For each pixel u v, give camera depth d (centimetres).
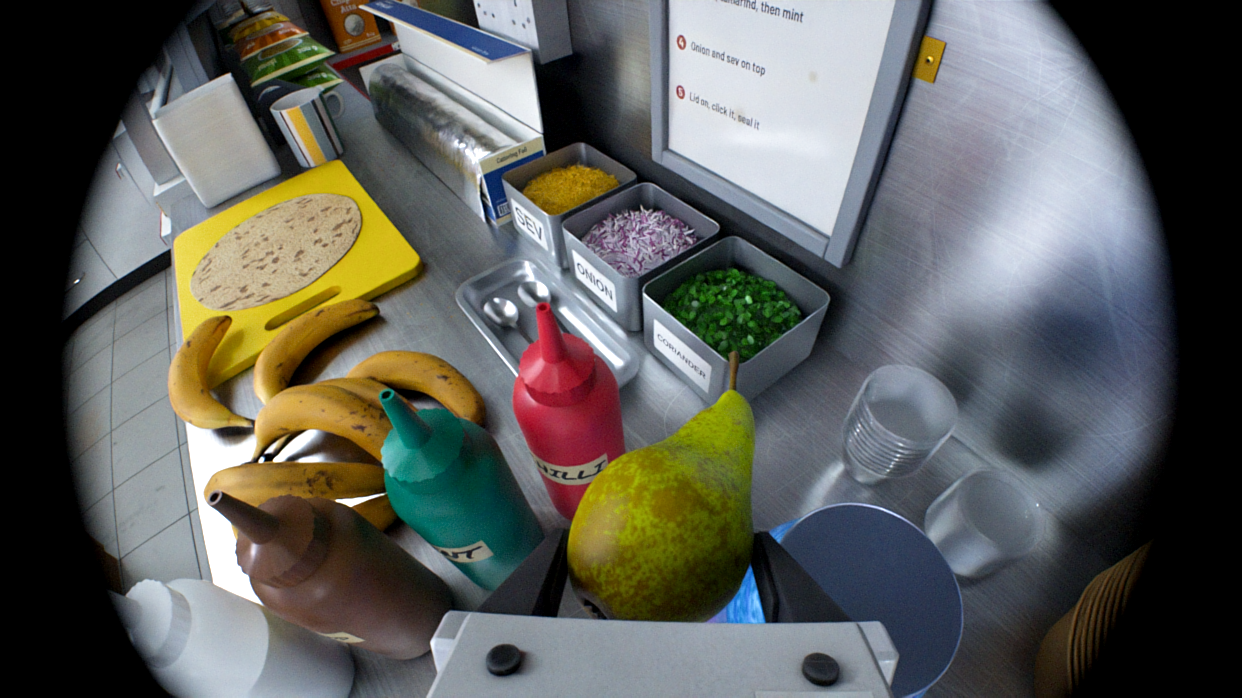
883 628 10.4
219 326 46.0
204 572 121.5
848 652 8.0
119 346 183.4
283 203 64.0
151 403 161.6
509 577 13.4
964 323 31.7
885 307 36.6
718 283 42.9
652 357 44.2
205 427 39.8
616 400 26.4
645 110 47.2
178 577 120.4
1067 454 29.3
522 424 25.8
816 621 11.2
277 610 19.7
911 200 30.4
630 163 54.2
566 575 15.4
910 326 35.6
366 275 52.4
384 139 76.7
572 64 52.7
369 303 48.7
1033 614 28.3
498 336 46.3
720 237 48.4
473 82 62.1
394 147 74.4
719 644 8.4
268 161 70.1
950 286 31.2
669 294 42.7
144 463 145.0
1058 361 27.2
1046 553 30.7
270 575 18.5
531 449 27.9
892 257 33.8
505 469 25.2
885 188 31.5
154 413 158.5
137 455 147.2
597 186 53.2
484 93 61.1
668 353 41.2
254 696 20.8
